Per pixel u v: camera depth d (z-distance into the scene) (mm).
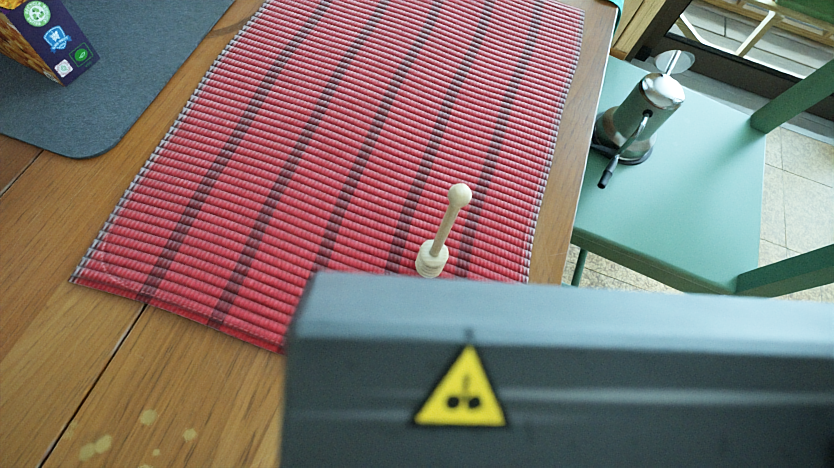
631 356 53
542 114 394
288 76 377
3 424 248
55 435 249
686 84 1537
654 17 1391
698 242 716
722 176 782
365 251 319
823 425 58
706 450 56
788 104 779
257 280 298
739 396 56
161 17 386
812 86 738
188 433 258
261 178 333
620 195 736
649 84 675
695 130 822
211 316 285
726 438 56
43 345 268
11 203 303
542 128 387
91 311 280
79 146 324
